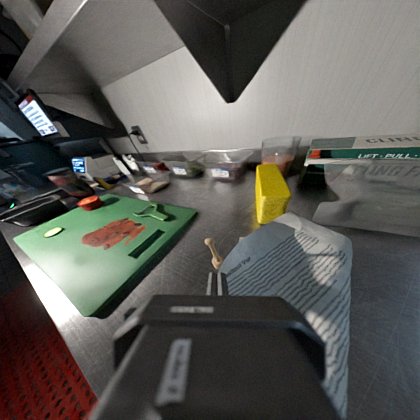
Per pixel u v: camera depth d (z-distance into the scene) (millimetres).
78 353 169
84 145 1067
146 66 503
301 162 493
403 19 256
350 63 316
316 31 303
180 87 507
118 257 274
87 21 263
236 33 354
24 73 420
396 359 130
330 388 105
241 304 88
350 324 154
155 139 765
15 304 1061
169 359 58
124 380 52
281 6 298
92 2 228
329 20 287
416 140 289
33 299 1073
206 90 479
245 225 310
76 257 291
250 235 217
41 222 471
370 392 118
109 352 165
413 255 205
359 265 204
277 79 385
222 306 87
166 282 227
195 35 291
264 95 423
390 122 357
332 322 135
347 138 376
